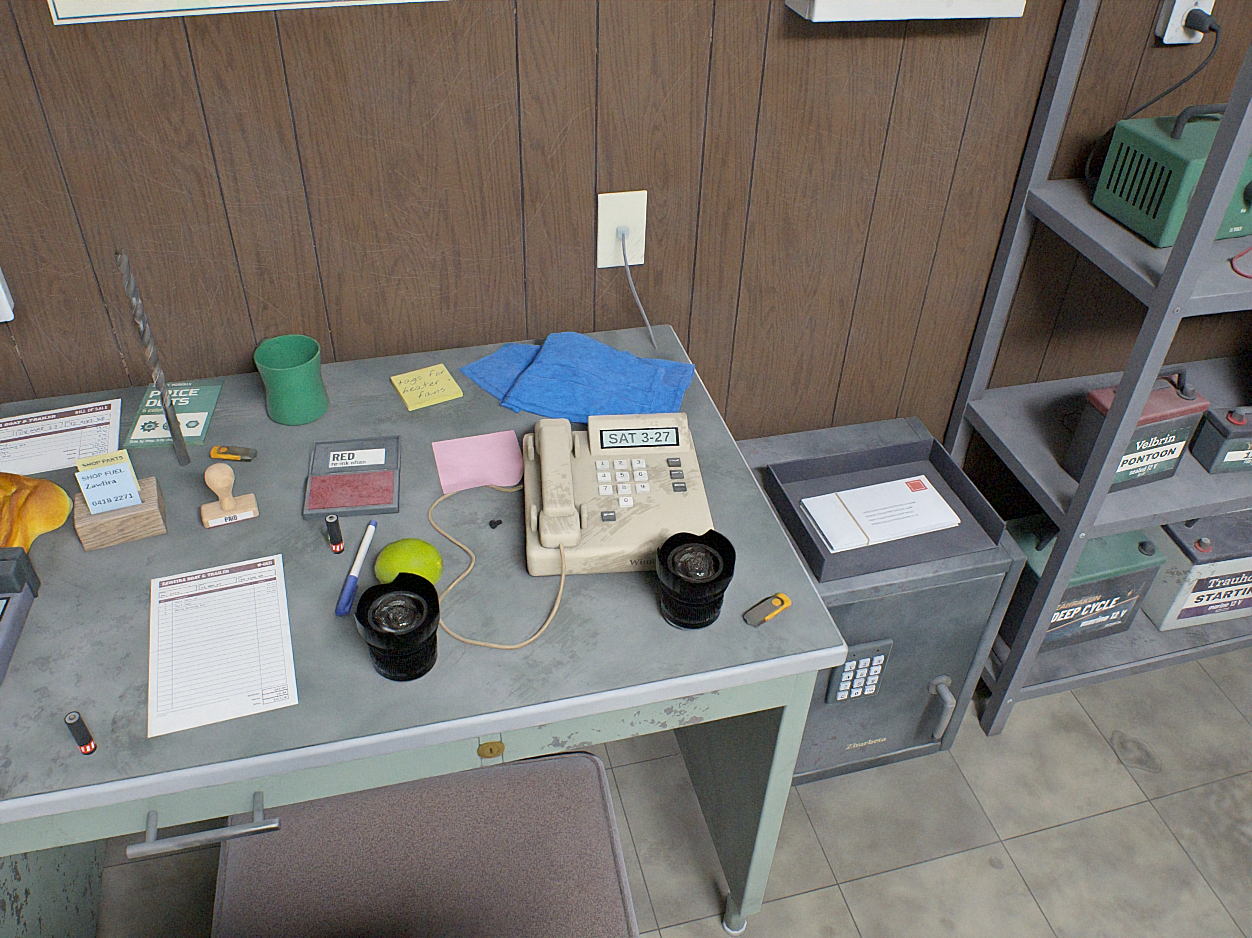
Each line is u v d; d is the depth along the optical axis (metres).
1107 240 1.395
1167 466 1.598
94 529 1.104
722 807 1.473
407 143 1.273
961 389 1.785
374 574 1.107
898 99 1.412
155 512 1.122
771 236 1.502
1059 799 1.760
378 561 1.058
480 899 1.122
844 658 1.061
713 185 1.424
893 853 1.673
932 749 1.814
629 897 1.137
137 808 0.942
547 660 1.023
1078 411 1.764
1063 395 1.800
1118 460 1.444
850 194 1.491
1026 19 1.383
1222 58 1.505
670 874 1.634
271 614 1.056
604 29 1.247
